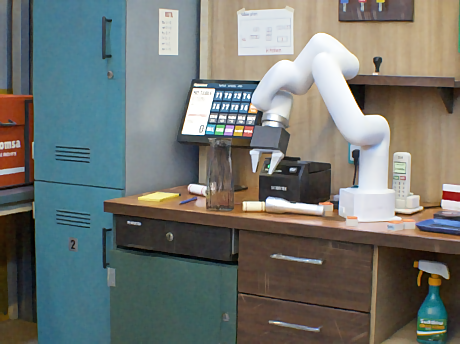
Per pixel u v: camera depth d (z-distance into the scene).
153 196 2.750
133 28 2.794
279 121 2.569
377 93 2.795
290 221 2.394
